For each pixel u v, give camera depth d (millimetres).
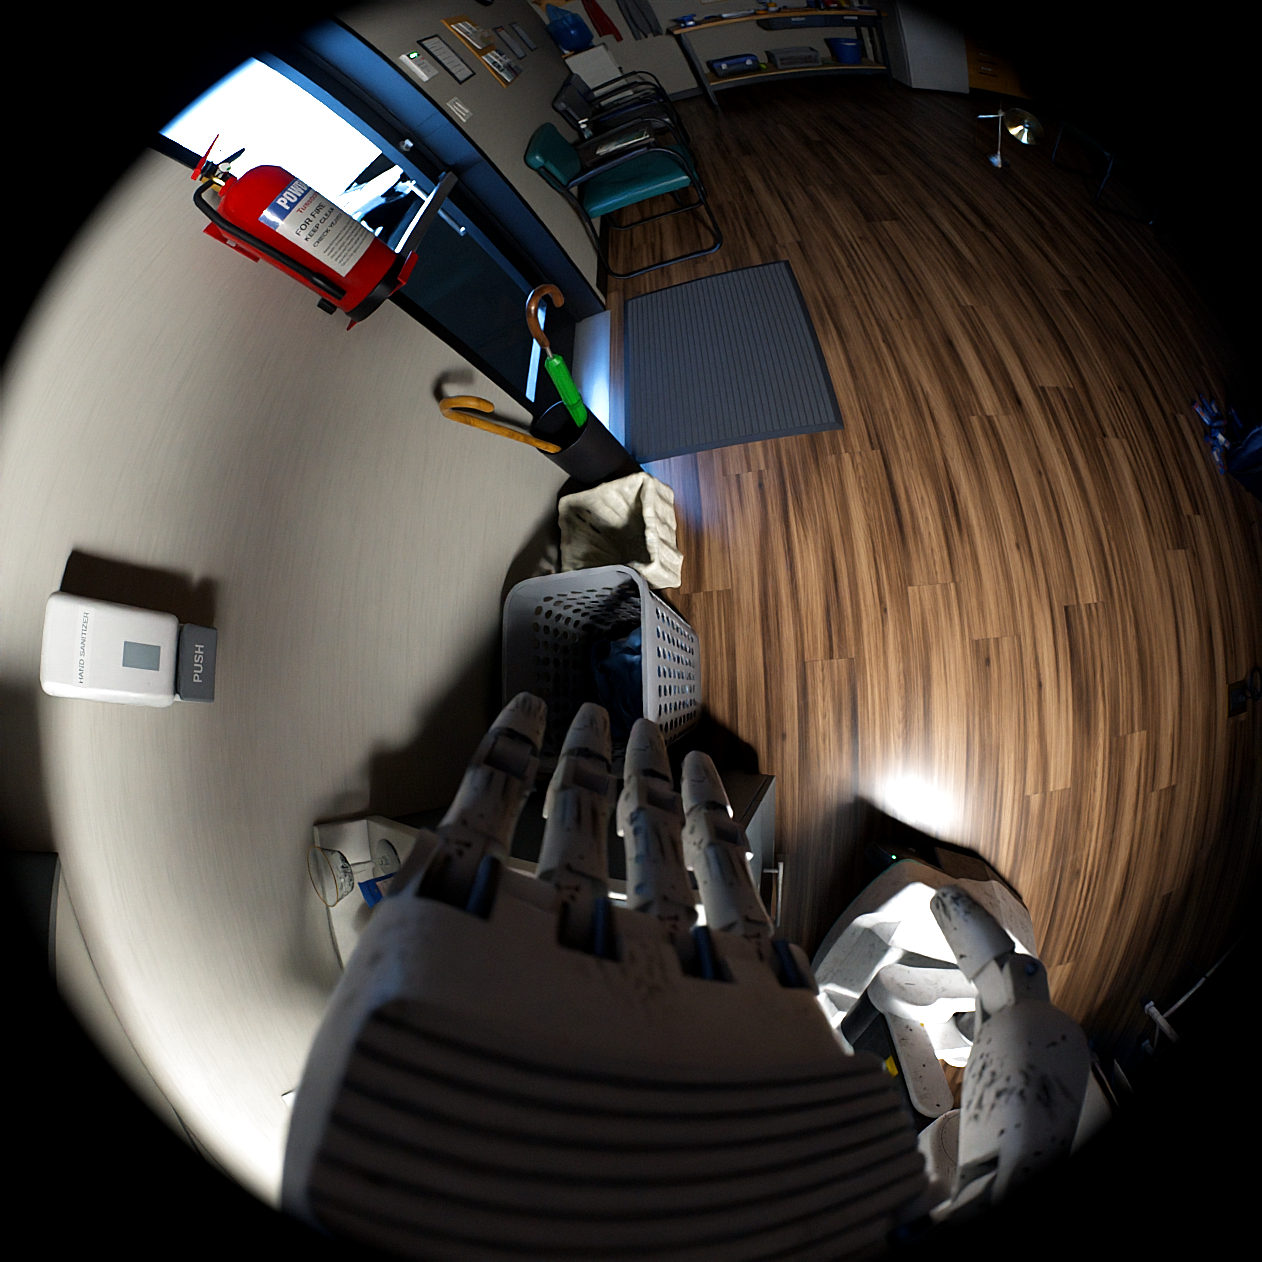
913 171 1159
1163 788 618
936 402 1123
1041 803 849
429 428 822
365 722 653
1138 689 733
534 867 481
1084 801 777
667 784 117
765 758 1227
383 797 661
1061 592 904
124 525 279
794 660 1235
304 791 521
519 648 1010
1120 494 803
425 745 773
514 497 1102
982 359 1051
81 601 192
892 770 1071
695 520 1421
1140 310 648
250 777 440
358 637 658
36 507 141
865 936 774
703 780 127
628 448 1562
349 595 645
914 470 1144
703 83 1702
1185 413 600
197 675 330
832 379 1283
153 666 279
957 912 71
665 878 79
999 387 1023
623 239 1813
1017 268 957
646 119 1094
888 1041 441
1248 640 442
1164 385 647
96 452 218
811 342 1319
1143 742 696
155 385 282
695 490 1436
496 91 826
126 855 226
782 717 1226
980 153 953
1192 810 519
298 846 487
